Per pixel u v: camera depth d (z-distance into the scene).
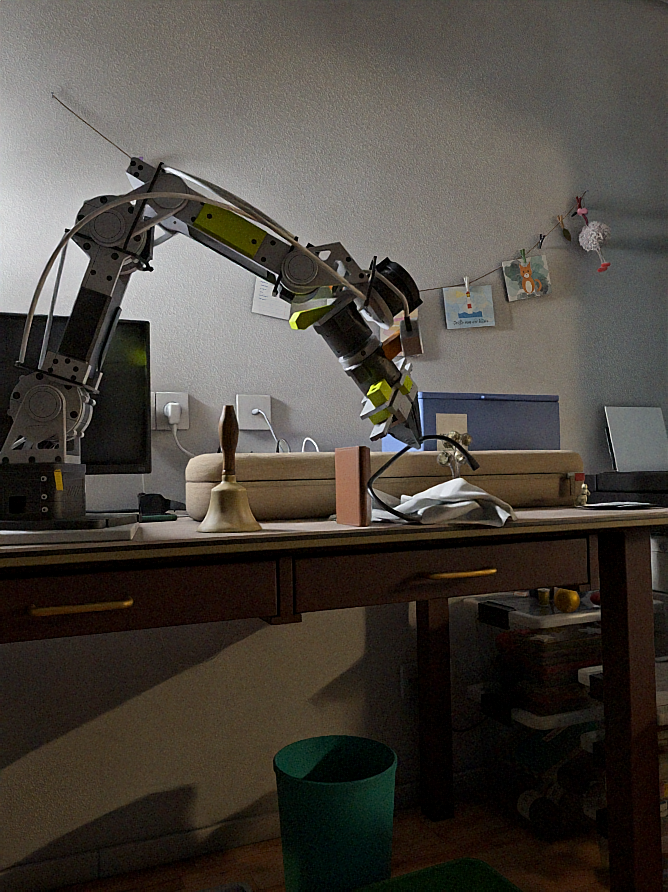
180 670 1.554
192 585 0.844
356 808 1.268
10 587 0.768
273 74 1.690
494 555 1.011
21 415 0.855
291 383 1.678
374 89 1.794
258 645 1.623
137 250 0.888
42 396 0.855
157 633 1.538
